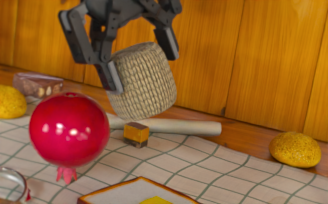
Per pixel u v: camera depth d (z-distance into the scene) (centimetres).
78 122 88.7
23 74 122.3
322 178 108.5
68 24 82.3
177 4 90.0
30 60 131.8
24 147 102.3
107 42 84.7
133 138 107.8
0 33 131.8
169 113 123.8
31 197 88.5
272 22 119.5
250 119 124.9
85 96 91.8
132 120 89.9
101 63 85.1
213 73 124.3
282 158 110.1
